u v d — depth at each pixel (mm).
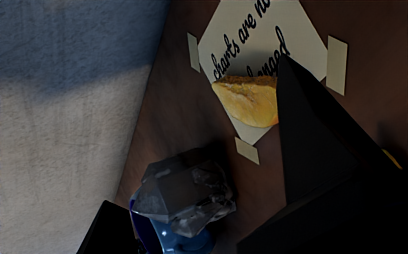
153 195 521
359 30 306
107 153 837
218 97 491
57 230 1111
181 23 497
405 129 306
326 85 350
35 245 1133
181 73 541
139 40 568
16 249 1087
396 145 317
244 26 406
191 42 493
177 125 608
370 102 322
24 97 557
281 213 87
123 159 904
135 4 503
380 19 289
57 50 508
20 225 953
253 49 408
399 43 285
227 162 531
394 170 67
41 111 603
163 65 573
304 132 111
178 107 584
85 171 863
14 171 720
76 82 583
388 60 296
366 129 334
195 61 501
